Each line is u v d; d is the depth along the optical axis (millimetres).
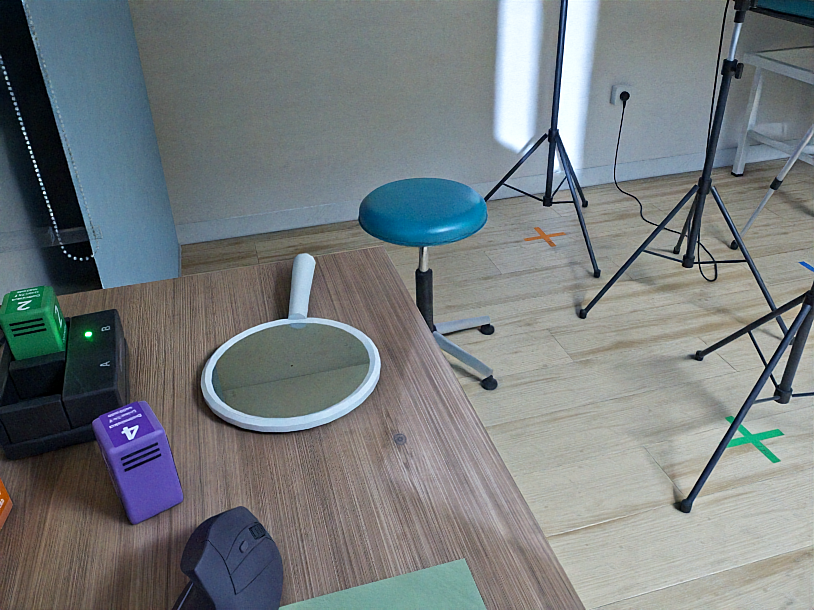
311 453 529
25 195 1072
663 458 1748
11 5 1180
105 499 496
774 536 1536
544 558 443
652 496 1644
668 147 3265
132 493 460
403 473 509
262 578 395
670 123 3201
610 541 1538
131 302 727
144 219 1648
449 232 1746
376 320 684
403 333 663
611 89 3030
